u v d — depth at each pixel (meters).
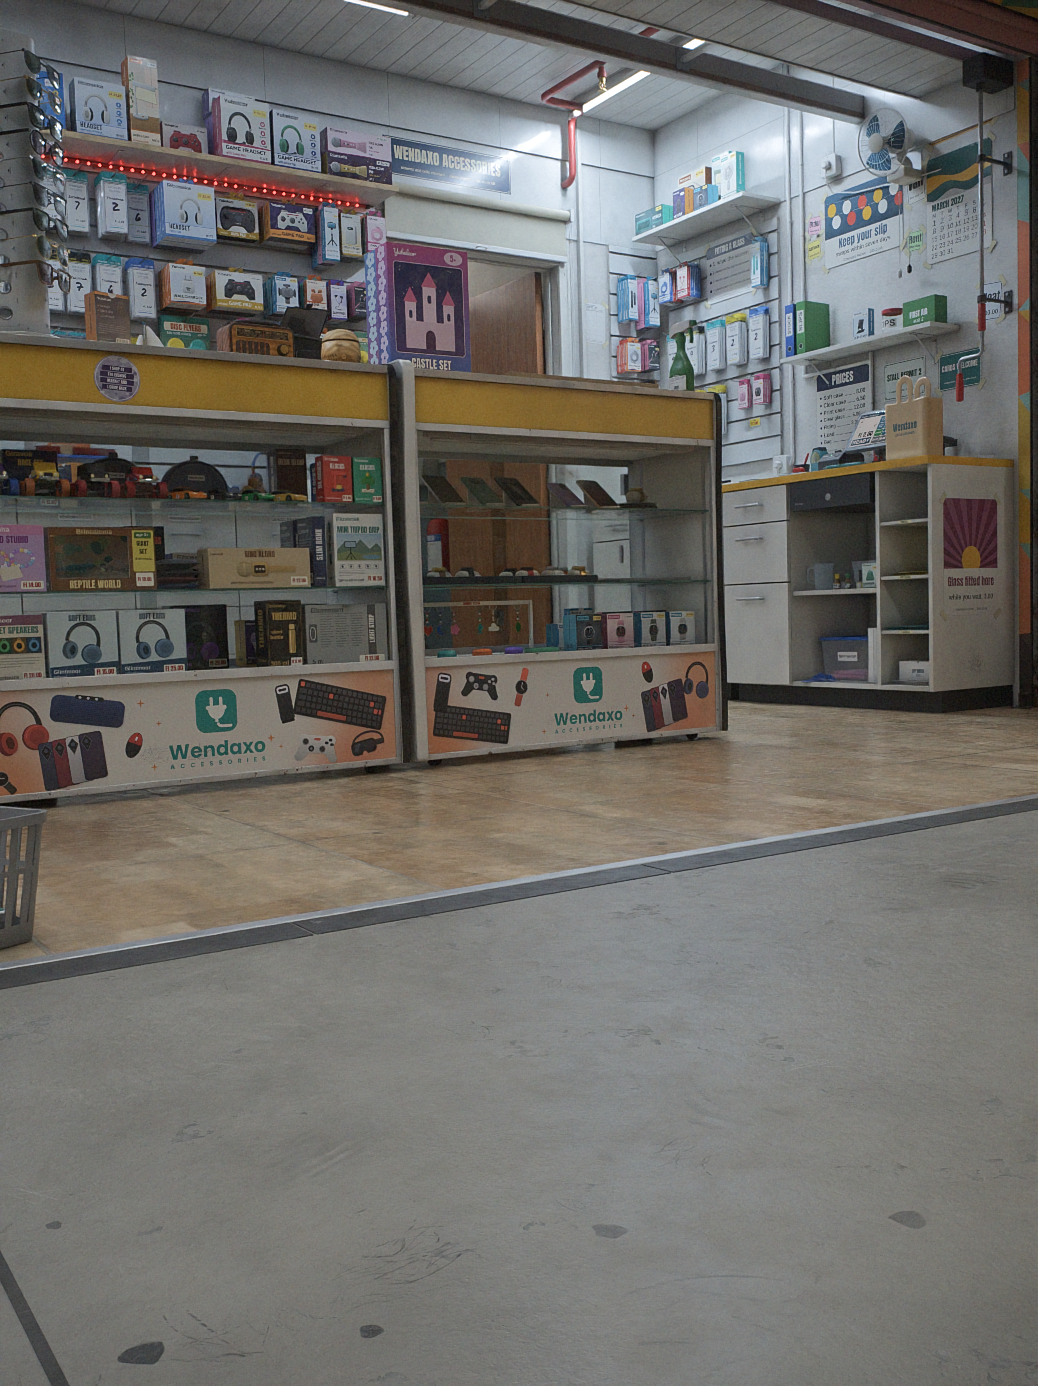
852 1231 0.848
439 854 2.226
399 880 2.018
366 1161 0.981
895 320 5.104
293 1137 1.031
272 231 5.232
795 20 4.363
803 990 1.379
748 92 4.974
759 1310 0.757
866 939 1.578
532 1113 1.064
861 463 4.893
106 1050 1.256
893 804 2.615
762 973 1.447
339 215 5.417
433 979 1.464
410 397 3.356
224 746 3.153
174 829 2.586
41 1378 0.711
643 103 6.068
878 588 4.818
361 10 5.049
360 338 5.522
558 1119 1.050
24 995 1.452
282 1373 0.708
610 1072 1.153
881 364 5.319
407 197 5.683
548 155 6.095
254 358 3.144
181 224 4.976
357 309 5.446
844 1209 0.879
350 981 1.467
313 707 3.275
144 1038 1.288
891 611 4.850
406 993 1.413
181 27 5.139
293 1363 0.718
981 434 4.935
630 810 2.645
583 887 1.919
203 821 2.677
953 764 3.214
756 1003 1.339
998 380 4.857
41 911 1.878
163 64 5.107
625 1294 0.779
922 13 4.248
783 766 3.281
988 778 2.947
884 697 4.892
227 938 1.677
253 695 3.188
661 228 6.074
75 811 2.880
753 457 5.956
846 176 5.410
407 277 3.531
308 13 5.060
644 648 3.833
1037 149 4.639
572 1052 1.208
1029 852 2.082
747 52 4.590
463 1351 0.724
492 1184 0.934
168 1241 0.864
